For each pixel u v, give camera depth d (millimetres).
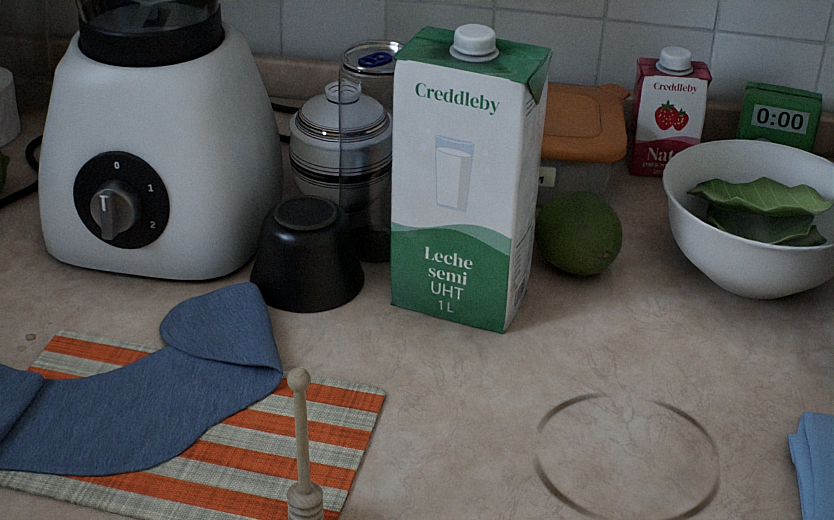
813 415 723
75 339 770
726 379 764
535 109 733
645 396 746
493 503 659
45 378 734
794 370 774
